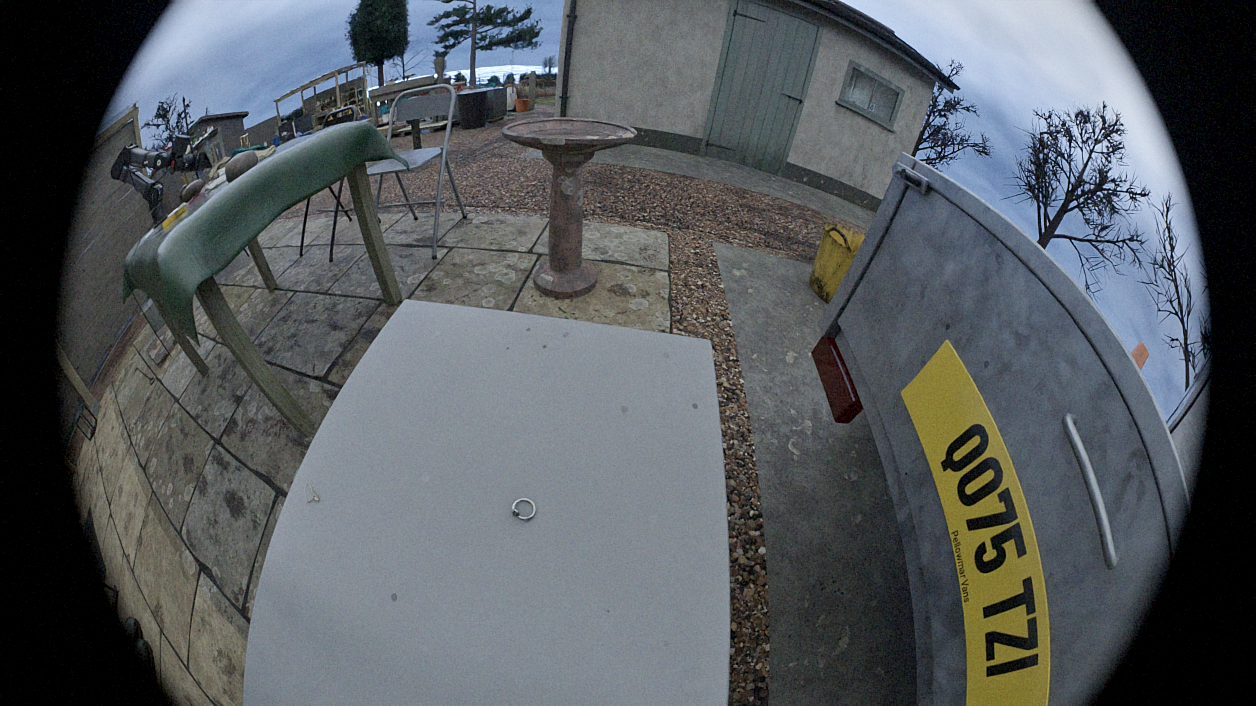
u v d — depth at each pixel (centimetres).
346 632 14.4
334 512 21.6
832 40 213.7
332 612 15.1
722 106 299.2
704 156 348.2
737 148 333.5
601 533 26.5
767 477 85.5
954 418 26.9
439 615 18.7
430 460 28.2
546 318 44.3
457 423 31.6
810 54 233.3
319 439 26.1
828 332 59.9
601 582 23.4
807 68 246.7
